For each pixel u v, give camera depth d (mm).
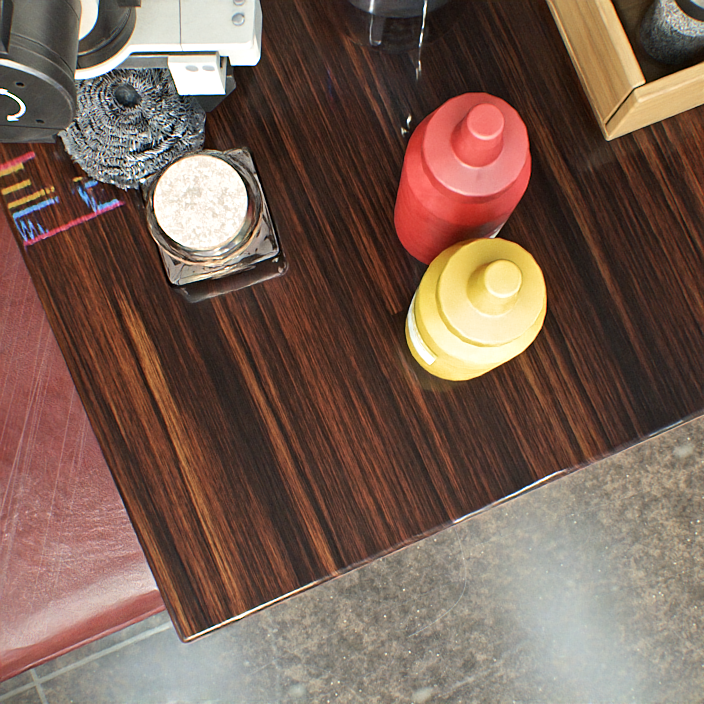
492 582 1323
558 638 1317
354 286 590
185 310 589
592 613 1319
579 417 583
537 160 596
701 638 1317
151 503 579
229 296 590
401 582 1323
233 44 480
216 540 577
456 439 582
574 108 599
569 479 1335
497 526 1329
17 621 870
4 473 882
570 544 1327
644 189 595
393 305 589
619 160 596
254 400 584
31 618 870
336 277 590
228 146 597
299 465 581
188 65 490
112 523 877
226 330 588
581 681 1312
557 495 1333
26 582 873
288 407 584
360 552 577
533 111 599
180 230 500
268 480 580
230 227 501
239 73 601
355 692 1311
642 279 590
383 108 599
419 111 599
